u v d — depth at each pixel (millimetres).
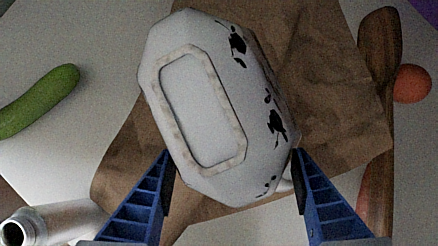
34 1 396
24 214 224
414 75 357
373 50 391
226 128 144
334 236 138
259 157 145
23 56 385
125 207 145
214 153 145
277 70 362
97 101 380
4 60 383
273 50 359
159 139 345
